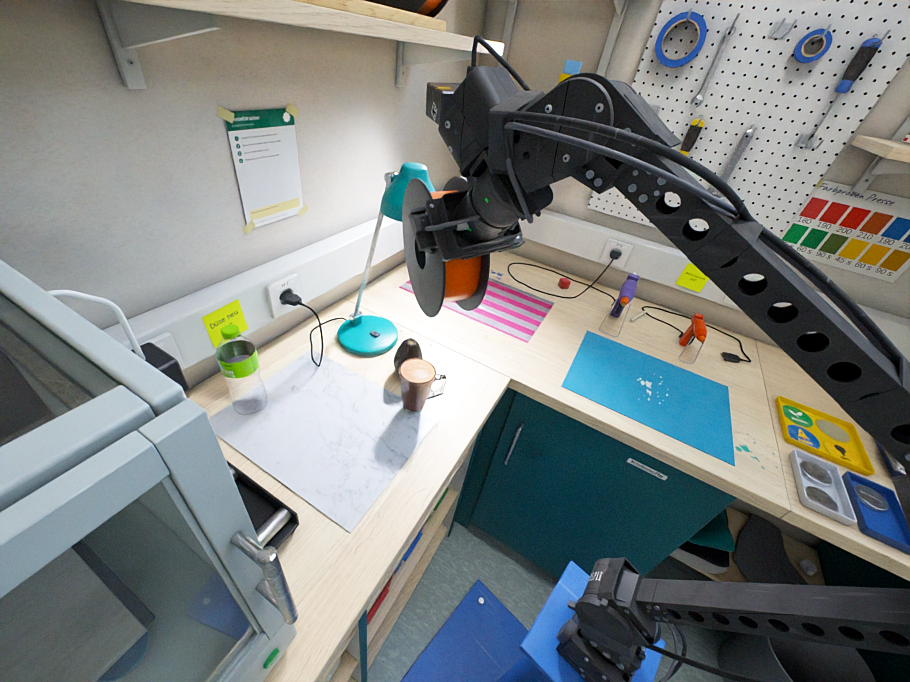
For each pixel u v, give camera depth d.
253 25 0.620
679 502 0.905
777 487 0.790
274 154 0.743
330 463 0.697
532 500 1.188
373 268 1.213
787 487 0.793
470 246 0.403
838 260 1.053
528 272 1.423
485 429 1.161
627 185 0.280
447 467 0.725
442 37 0.677
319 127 0.814
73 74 0.466
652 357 1.093
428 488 0.686
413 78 1.014
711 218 0.257
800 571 1.385
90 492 0.172
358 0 0.536
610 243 1.269
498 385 0.921
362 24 0.518
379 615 0.985
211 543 0.266
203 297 0.704
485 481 1.266
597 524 1.091
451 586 1.357
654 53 1.018
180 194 0.627
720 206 0.254
